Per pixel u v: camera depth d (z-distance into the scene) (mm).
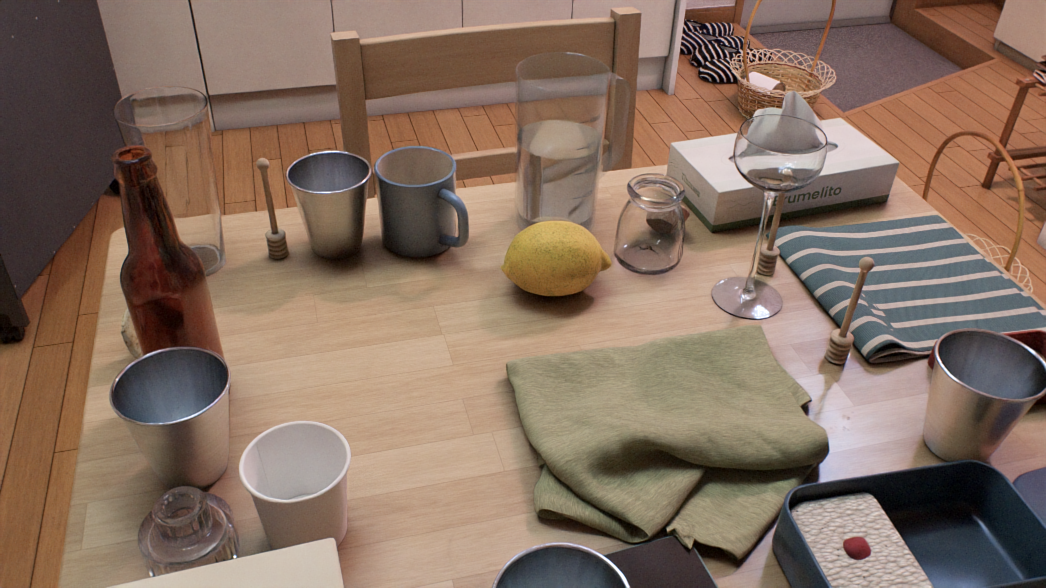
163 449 649
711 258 956
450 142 2606
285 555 557
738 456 701
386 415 763
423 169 961
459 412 768
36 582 1433
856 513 644
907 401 792
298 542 630
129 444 730
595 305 888
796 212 1017
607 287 911
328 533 638
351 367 808
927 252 968
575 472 680
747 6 3514
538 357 796
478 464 723
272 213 909
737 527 669
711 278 928
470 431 751
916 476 668
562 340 845
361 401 775
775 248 926
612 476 690
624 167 1348
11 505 1550
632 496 675
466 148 2581
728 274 934
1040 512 682
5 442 1662
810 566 603
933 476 673
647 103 2839
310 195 875
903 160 2591
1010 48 3188
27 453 1642
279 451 657
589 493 675
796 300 903
